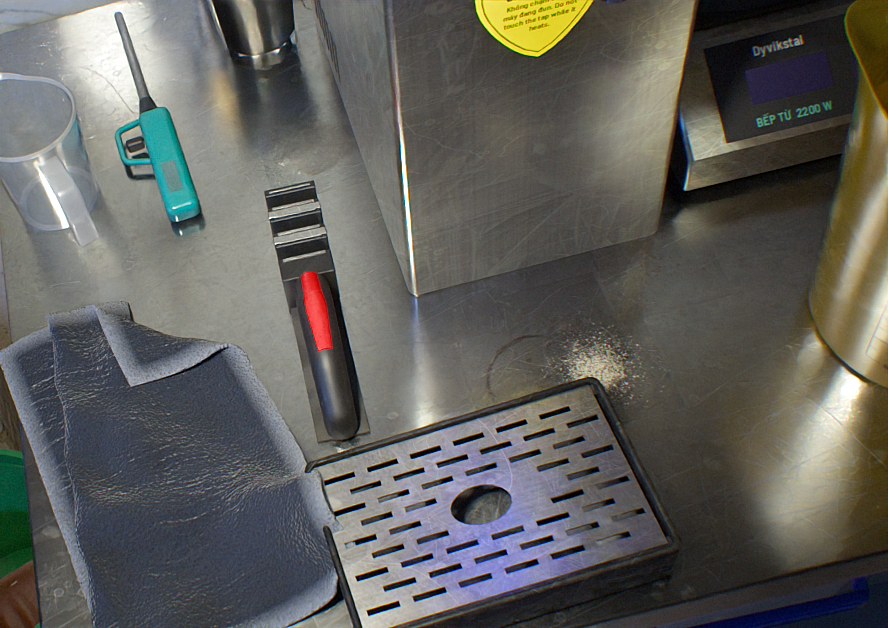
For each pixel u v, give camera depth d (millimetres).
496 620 809
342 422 906
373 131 943
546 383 920
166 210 1061
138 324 994
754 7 950
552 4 757
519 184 893
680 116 948
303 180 1073
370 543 830
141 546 892
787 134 943
